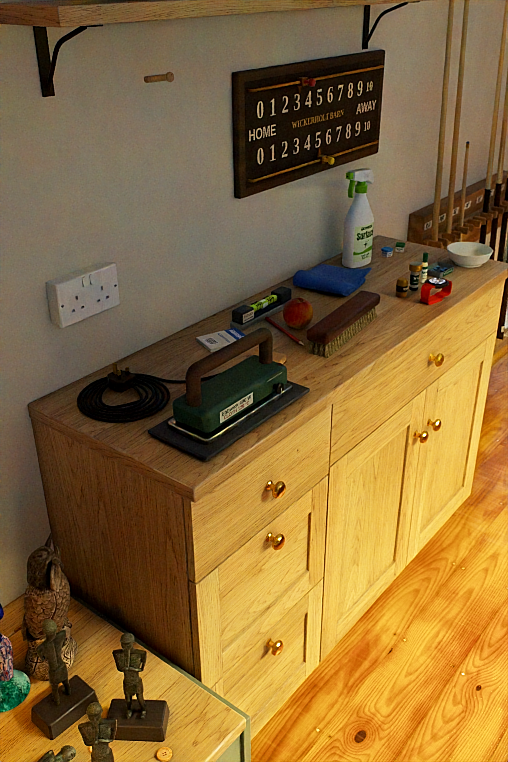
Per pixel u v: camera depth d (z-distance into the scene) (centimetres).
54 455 145.4
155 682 138.1
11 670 135.1
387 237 230.5
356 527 182.8
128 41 137.4
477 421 230.7
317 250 208.7
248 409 136.6
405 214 243.7
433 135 242.6
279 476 143.7
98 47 132.7
